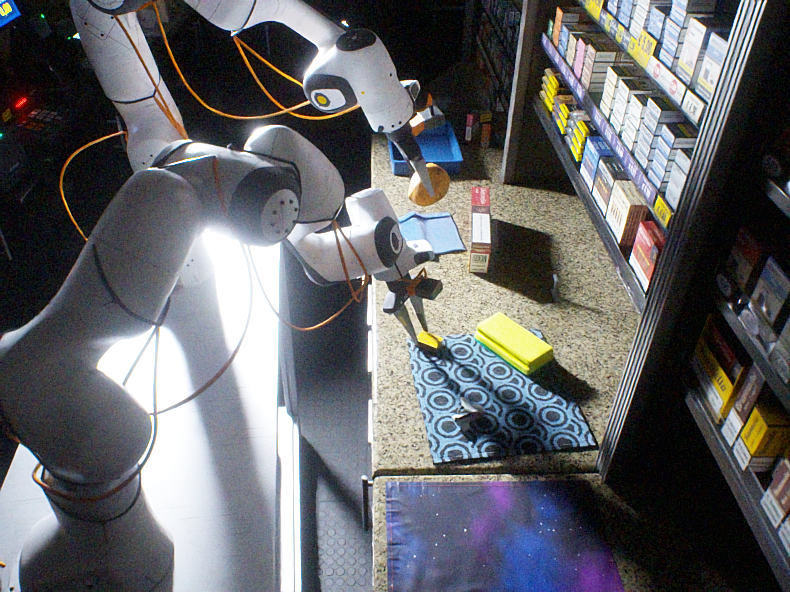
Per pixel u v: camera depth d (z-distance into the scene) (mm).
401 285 1331
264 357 1333
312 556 1912
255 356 1334
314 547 1934
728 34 886
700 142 806
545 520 1088
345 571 1877
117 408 716
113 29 1177
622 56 1362
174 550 994
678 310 932
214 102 4417
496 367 1369
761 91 738
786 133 733
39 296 1992
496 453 1191
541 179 2011
